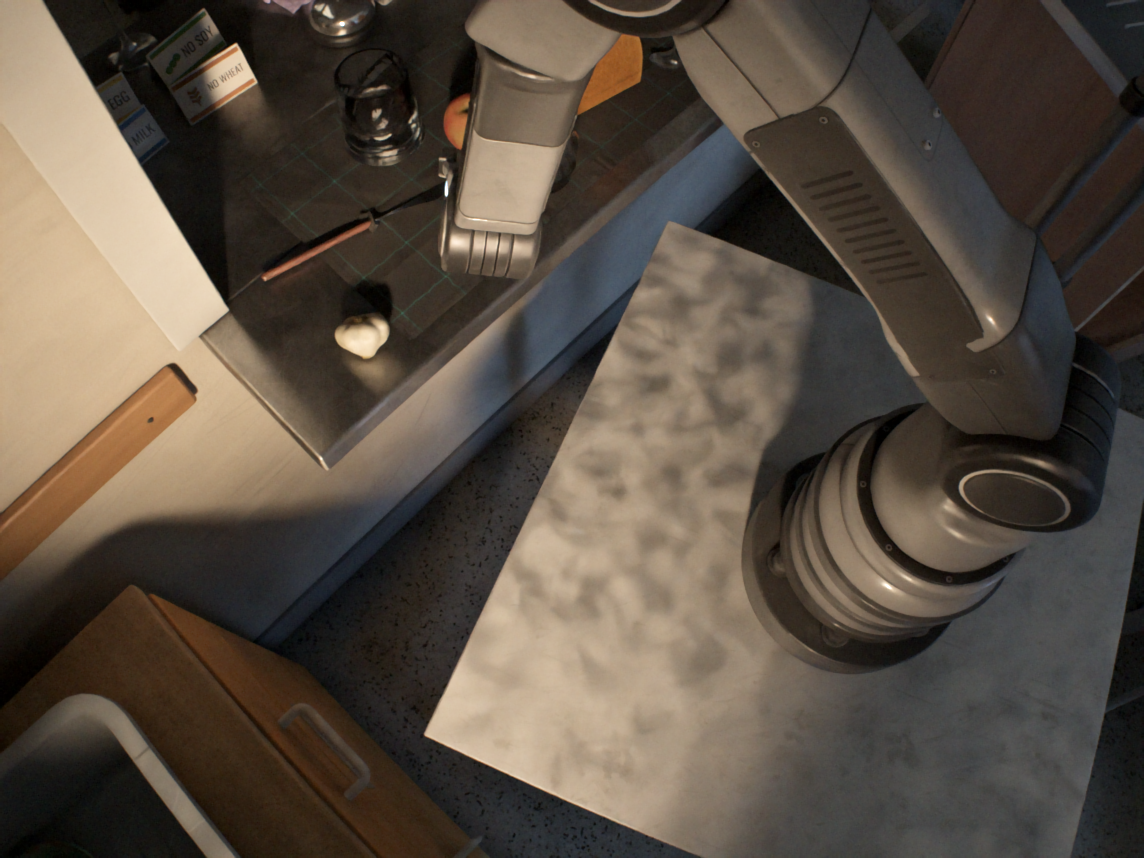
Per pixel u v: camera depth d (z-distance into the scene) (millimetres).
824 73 297
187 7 977
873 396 858
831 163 330
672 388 855
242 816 777
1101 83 1120
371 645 1585
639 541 795
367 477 1396
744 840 695
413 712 1541
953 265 350
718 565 788
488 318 830
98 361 726
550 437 1755
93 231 608
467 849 1082
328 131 898
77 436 768
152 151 882
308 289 822
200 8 976
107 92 871
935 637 720
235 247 839
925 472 526
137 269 673
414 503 1634
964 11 1342
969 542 507
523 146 424
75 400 734
